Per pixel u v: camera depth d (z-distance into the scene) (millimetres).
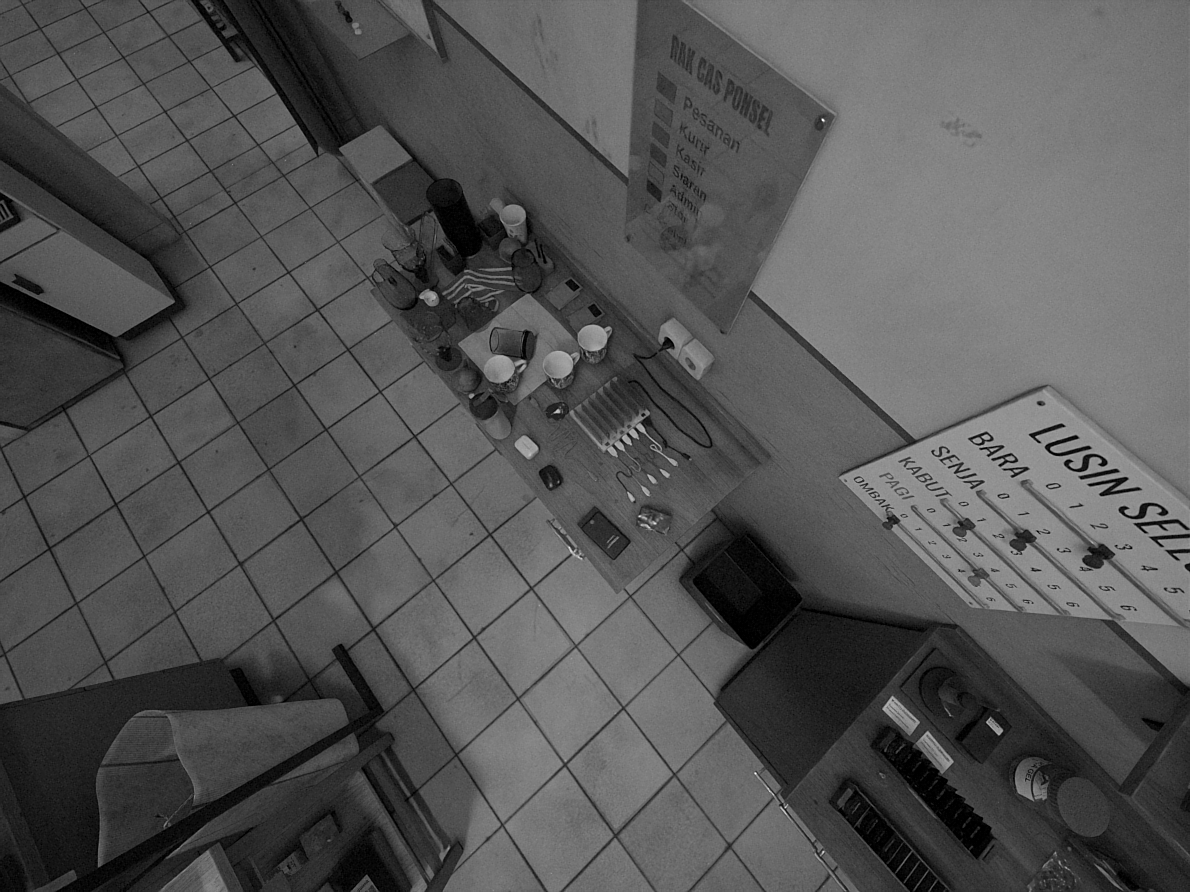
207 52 2675
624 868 1546
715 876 1540
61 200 1911
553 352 1175
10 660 1726
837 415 825
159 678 1420
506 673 1719
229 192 2376
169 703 1393
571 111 864
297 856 1363
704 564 1566
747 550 1604
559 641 1752
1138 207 357
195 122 2516
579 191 1038
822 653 1335
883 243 543
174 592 1799
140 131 2496
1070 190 382
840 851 886
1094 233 387
